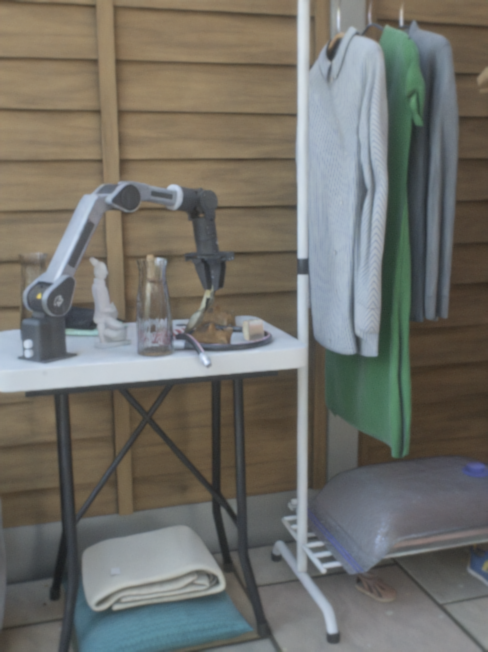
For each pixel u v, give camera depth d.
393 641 1.808
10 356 1.622
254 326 1.722
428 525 1.874
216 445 2.007
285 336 1.801
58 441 1.883
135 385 1.639
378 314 1.664
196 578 1.795
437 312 1.734
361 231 1.658
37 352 1.557
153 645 1.717
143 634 1.714
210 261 1.877
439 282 1.719
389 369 1.828
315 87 1.922
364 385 1.913
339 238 1.819
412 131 1.740
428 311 1.710
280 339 1.767
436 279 1.695
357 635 1.833
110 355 1.621
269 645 1.795
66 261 1.586
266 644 1.799
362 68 1.606
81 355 1.625
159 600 1.766
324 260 1.914
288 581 2.089
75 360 1.579
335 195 1.848
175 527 2.006
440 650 1.771
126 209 1.657
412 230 1.756
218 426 1.996
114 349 1.680
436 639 1.814
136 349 1.677
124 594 1.744
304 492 1.940
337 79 1.751
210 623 1.765
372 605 1.962
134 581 1.747
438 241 1.679
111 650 1.687
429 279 1.696
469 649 1.774
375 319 1.661
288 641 1.812
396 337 1.722
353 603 1.972
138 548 1.928
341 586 2.055
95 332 1.821
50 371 1.524
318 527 2.028
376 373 1.863
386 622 1.885
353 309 1.815
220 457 2.024
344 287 1.776
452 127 1.627
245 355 1.638
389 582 2.074
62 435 1.657
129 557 1.876
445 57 1.615
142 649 1.707
